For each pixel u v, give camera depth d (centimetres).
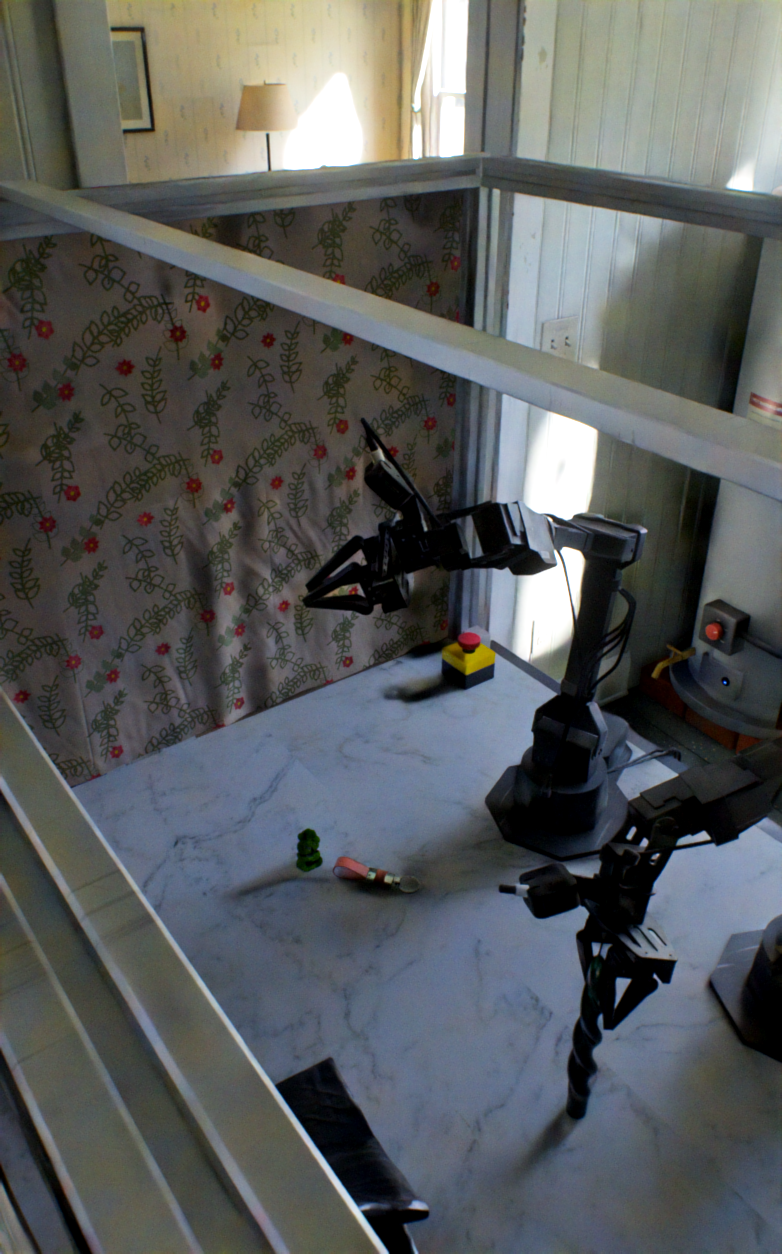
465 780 155.6
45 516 133.9
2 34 158.4
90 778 155.7
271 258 138.6
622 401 48.4
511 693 175.6
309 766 158.6
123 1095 20.0
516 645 290.6
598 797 142.8
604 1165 103.2
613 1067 113.1
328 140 677.1
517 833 144.2
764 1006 117.8
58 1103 18.9
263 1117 18.6
